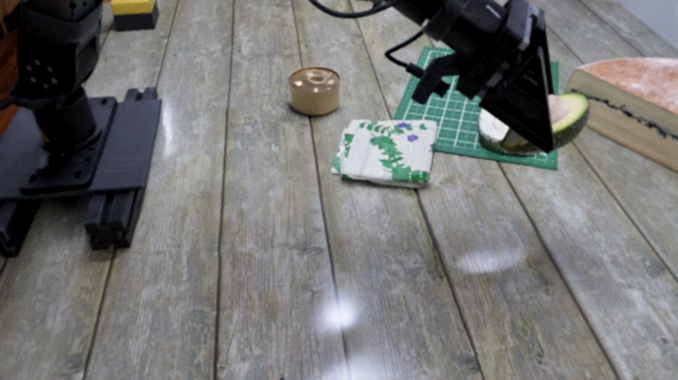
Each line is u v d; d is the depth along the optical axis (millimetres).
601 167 728
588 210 665
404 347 524
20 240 623
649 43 1003
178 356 519
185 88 895
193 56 980
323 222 655
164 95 880
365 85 896
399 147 739
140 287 582
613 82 747
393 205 676
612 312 551
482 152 752
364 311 556
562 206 671
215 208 675
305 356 518
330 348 524
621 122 753
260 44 1013
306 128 804
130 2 1032
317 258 611
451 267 599
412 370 505
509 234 636
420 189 698
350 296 571
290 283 585
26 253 621
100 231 606
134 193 657
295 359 515
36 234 644
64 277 594
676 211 662
